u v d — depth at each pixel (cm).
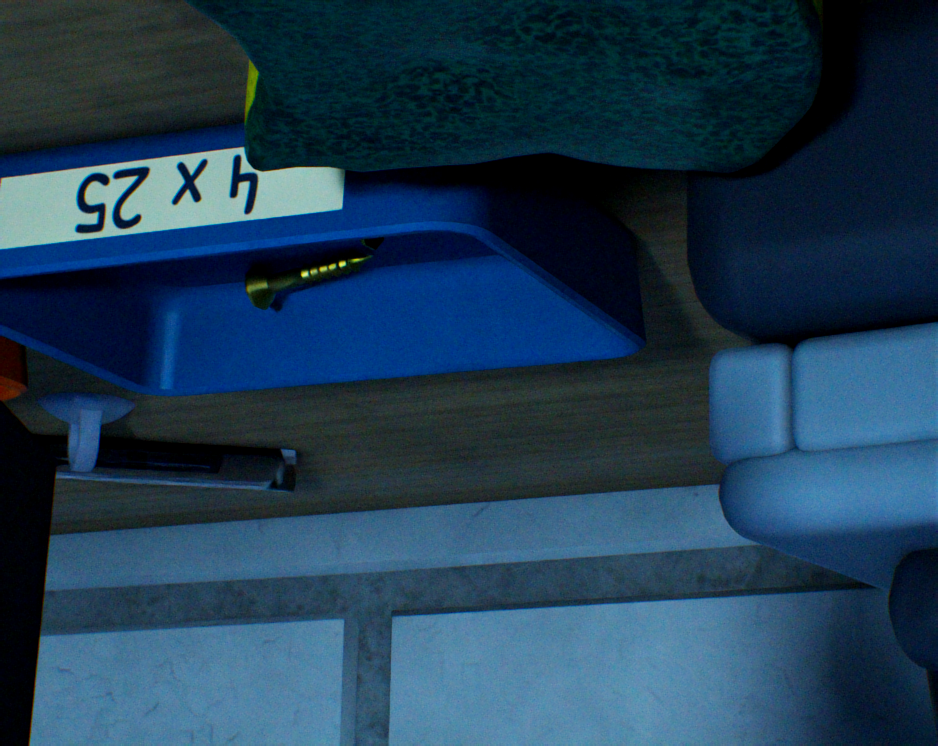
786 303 32.5
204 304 46.1
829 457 32.5
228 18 27.2
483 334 43.9
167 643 71.2
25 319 42.7
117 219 38.2
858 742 61.6
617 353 42.9
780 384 33.1
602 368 52.7
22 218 38.9
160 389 46.2
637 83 28.8
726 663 63.6
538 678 65.8
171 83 36.9
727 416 33.3
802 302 32.4
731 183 32.9
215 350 46.0
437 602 68.1
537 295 43.6
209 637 70.6
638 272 45.8
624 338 41.7
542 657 65.9
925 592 33.1
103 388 55.3
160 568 72.0
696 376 53.2
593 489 64.9
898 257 31.6
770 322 33.0
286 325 45.5
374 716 68.2
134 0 33.8
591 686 65.1
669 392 54.6
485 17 27.2
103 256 38.1
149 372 46.2
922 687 61.2
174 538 72.0
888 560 34.4
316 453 61.4
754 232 32.6
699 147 30.7
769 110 29.6
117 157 38.7
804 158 32.4
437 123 30.3
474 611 67.2
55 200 38.8
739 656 63.5
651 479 63.6
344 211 36.7
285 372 45.3
